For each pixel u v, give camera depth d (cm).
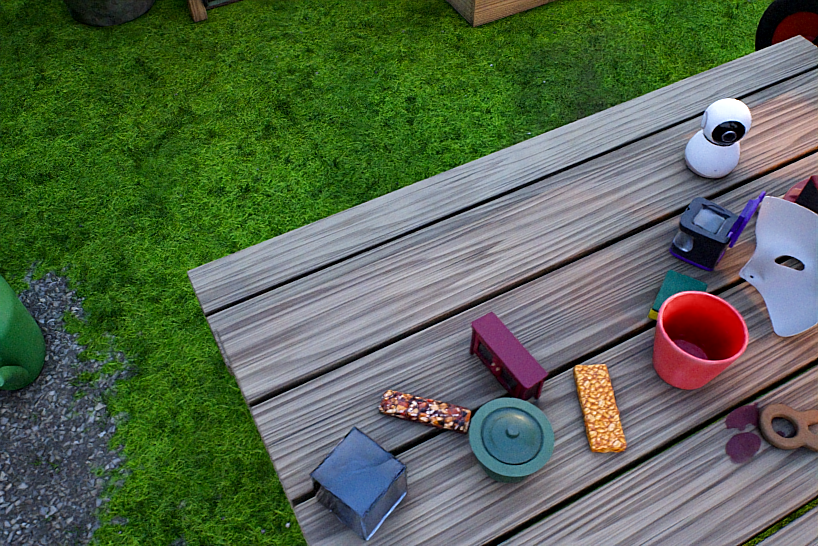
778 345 100.0
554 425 93.0
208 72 260.0
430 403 93.5
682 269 108.3
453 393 96.0
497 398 95.9
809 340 100.4
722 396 95.3
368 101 249.1
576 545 83.8
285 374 98.0
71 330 192.6
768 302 103.2
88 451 171.5
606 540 84.1
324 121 243.0
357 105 247.9
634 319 102.9
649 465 89.6
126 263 206.2
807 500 86.8
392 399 93.8
